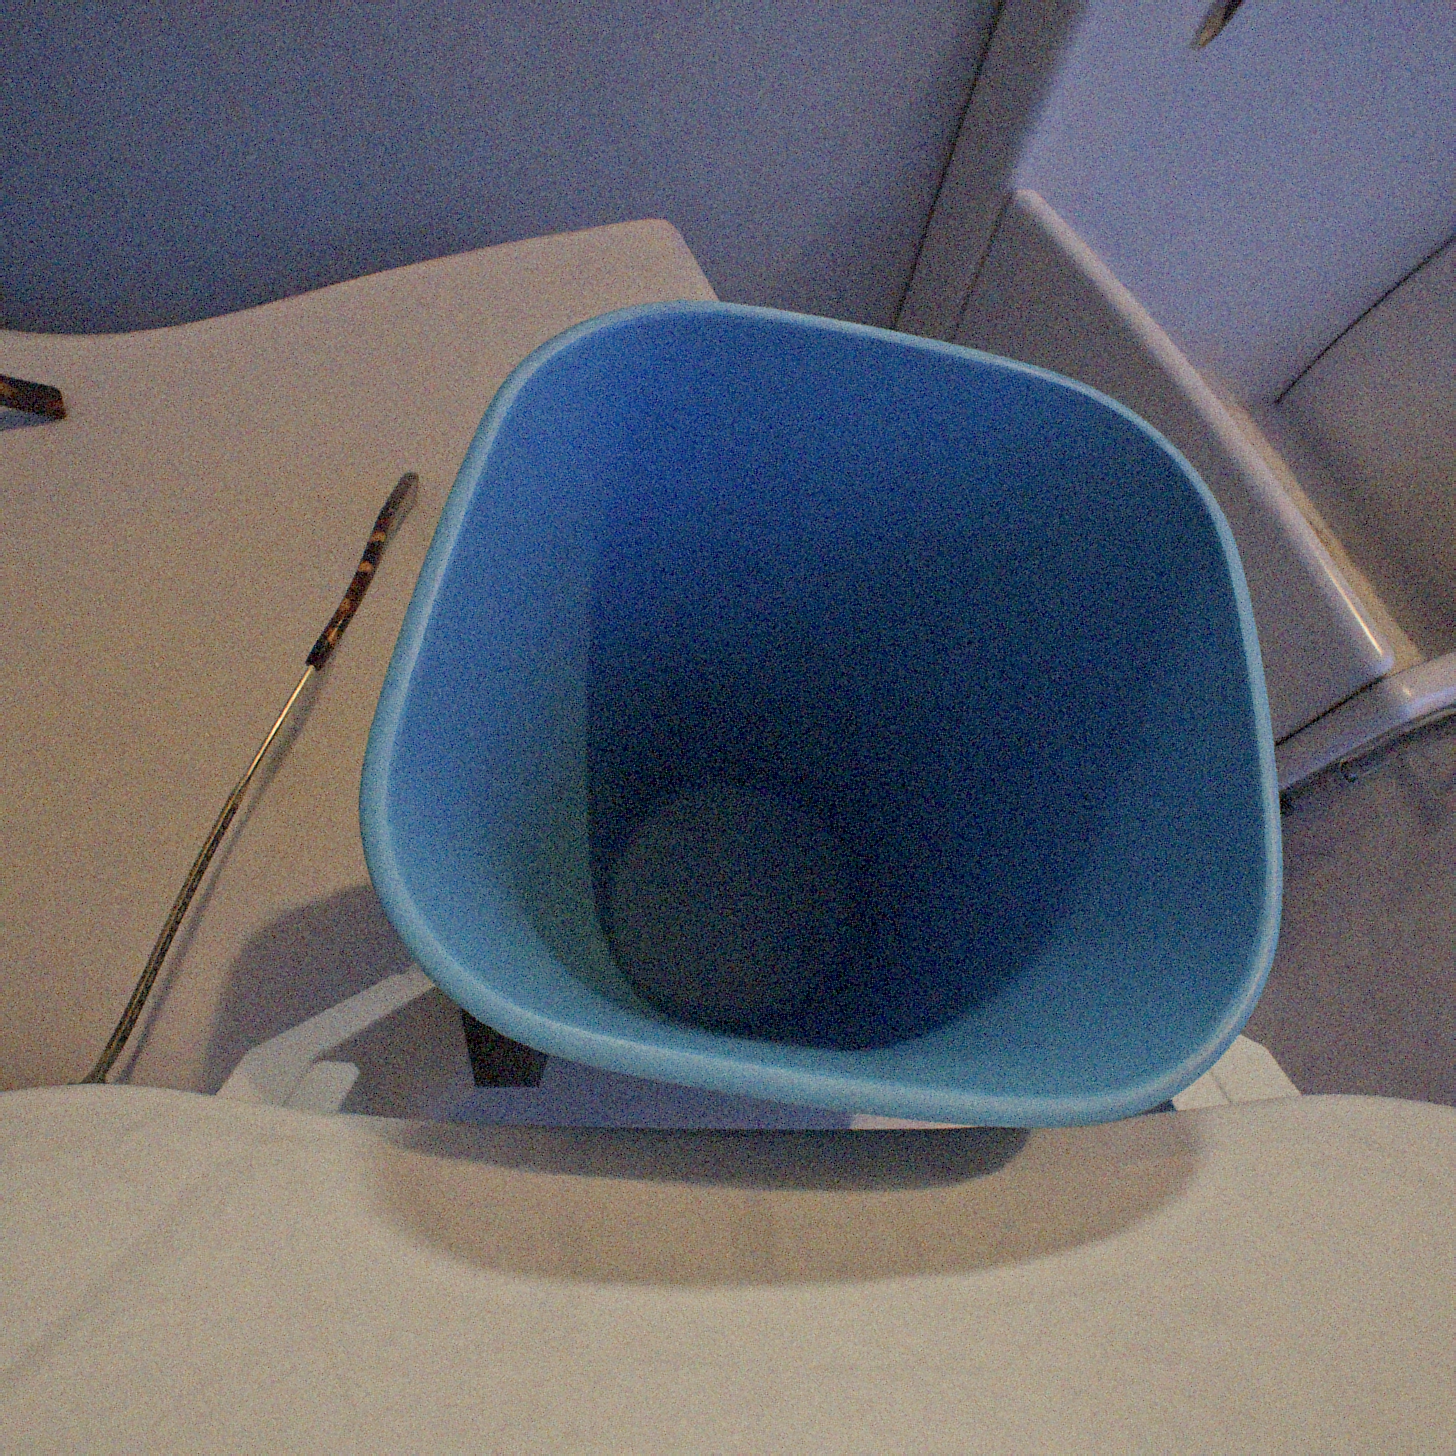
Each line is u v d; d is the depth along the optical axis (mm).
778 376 74
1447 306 466
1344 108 346
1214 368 490
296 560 168
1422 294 472
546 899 92
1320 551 241
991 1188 54
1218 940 55
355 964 139
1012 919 88
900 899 124
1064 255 294
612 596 94
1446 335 467
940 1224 52
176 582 163
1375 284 471
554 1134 61
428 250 296
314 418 183
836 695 121
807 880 149
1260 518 254
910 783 122
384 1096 88
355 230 274
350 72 234
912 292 400
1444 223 450
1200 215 356
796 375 73
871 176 334
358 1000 89
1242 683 60
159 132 235
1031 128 285
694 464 83
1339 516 521
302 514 173
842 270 383
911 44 283
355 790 150
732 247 350
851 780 136
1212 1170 53
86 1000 130
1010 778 96
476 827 67
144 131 235
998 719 99
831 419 77
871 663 111
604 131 275
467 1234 51
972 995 87
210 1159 55
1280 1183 51
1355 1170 53
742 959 143
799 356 71
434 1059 93
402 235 285
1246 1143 55
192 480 174
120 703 152
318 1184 54
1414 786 918
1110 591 78
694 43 257
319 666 128
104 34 224
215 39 225
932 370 71
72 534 166
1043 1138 59
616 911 143
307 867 144
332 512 174
